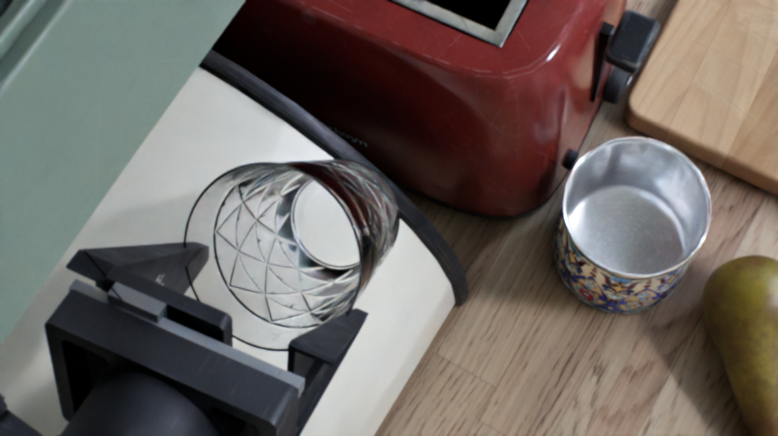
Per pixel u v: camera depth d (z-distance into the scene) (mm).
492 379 813
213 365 485
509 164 757
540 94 689
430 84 696
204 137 686
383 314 739
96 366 528
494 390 811
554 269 837
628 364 813
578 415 803
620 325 822
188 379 480
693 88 853
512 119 704
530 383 811
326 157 703
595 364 814
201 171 682
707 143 839
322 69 741
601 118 872
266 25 727
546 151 755
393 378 773
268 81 797
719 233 840
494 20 742
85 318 493
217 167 684
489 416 805
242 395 478
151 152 681
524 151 742
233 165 686
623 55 707
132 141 312
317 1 696
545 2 690
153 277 551
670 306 825
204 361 486
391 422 807
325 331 527
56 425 641
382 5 693
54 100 268
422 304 769
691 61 860
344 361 724
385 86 720
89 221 669
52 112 269
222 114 690
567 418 803
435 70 685
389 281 736
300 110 696
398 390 797
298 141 698
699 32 867
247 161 688
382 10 692
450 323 827
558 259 823
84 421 474
